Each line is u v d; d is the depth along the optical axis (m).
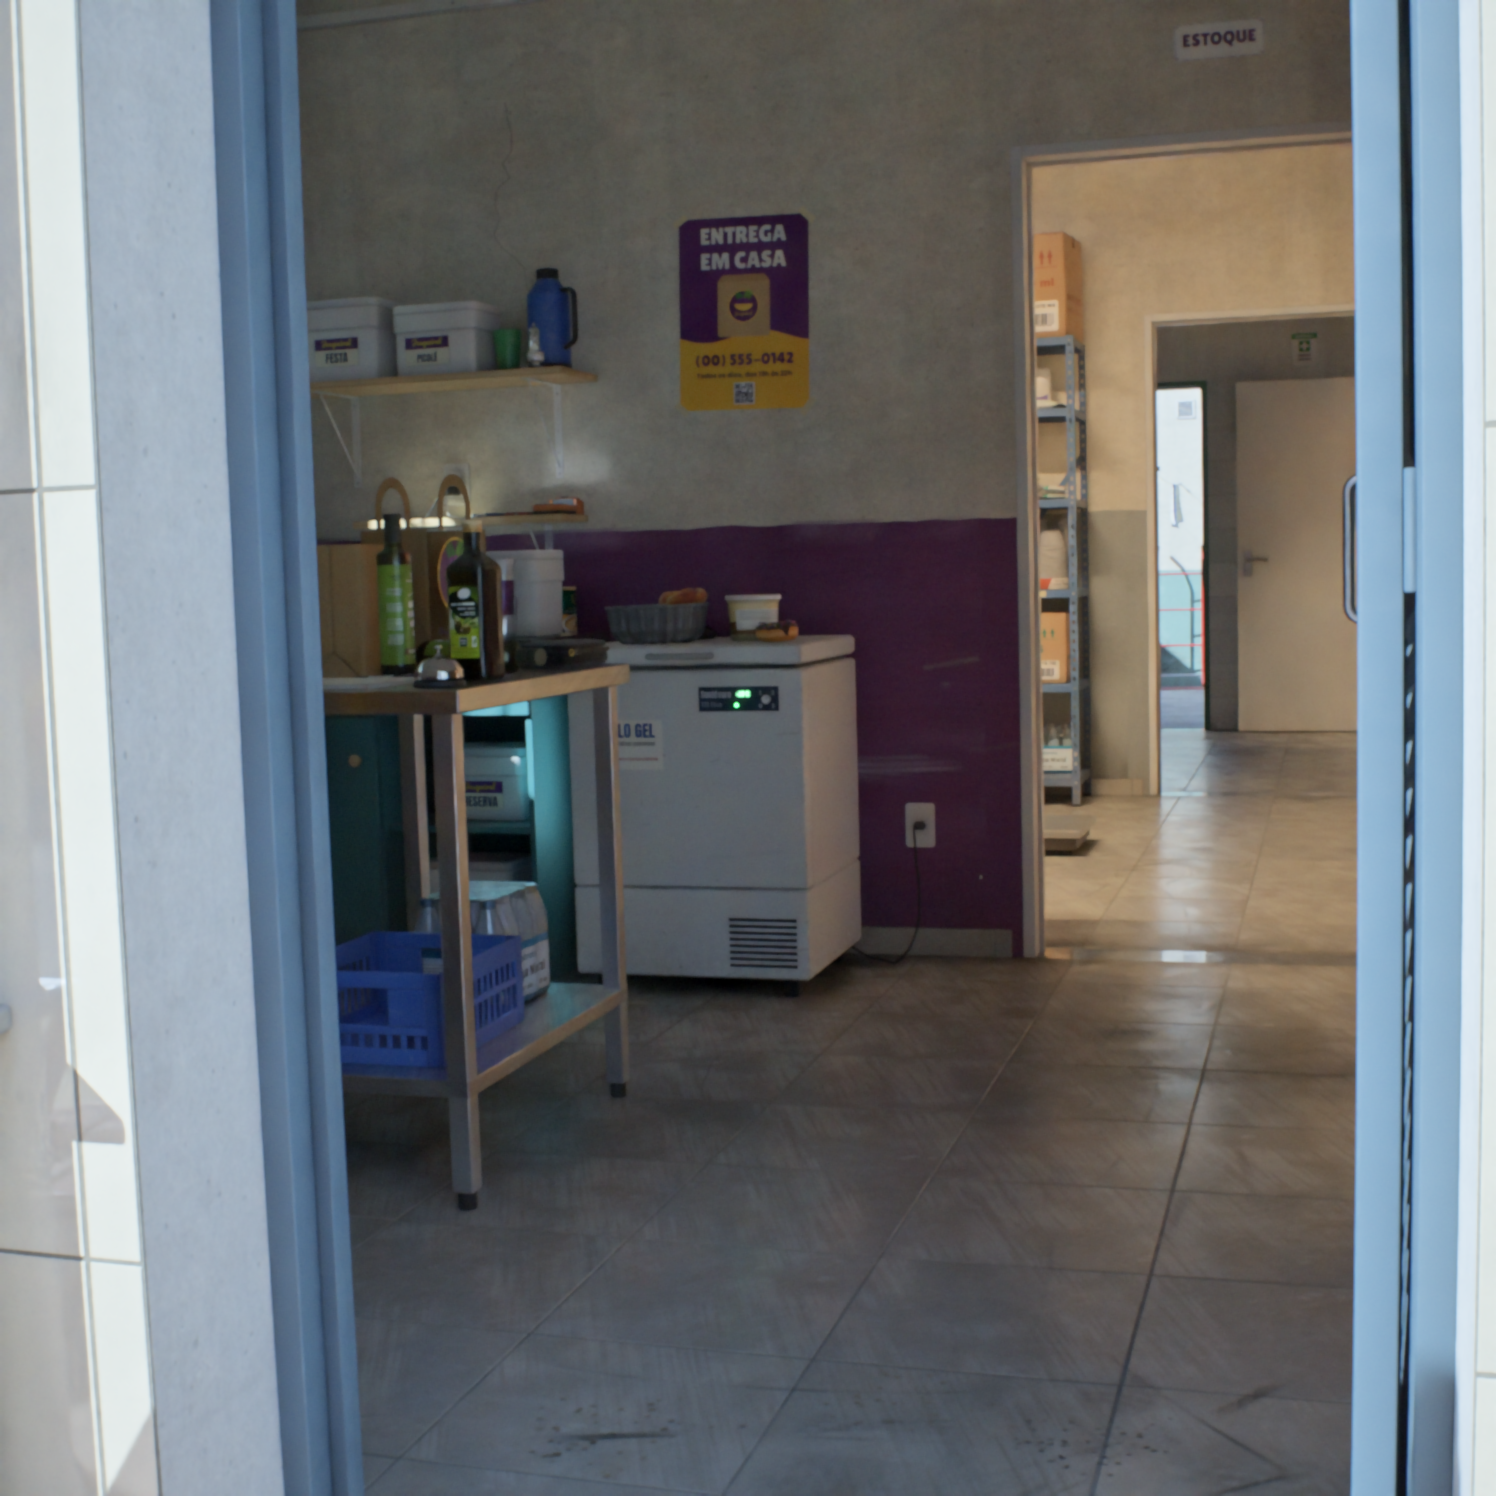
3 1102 1.512
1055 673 8.462
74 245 1.425
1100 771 8.808
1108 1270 2.891
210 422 1.583
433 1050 3.315
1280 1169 3.342
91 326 1.432
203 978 1.573
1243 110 4.869
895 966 5.164
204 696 1.576
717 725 4.767
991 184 5.063
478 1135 3.260
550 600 5.158
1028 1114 3.732
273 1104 1.650
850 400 5.220
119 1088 1.481
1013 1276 2.879
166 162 1.520
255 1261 1.646
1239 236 8.425
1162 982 4.865
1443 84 1.319
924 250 5.128
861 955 5.317
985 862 5.231
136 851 1.485
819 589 5.291
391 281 5.563
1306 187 8.327
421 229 5.522
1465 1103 1.327
